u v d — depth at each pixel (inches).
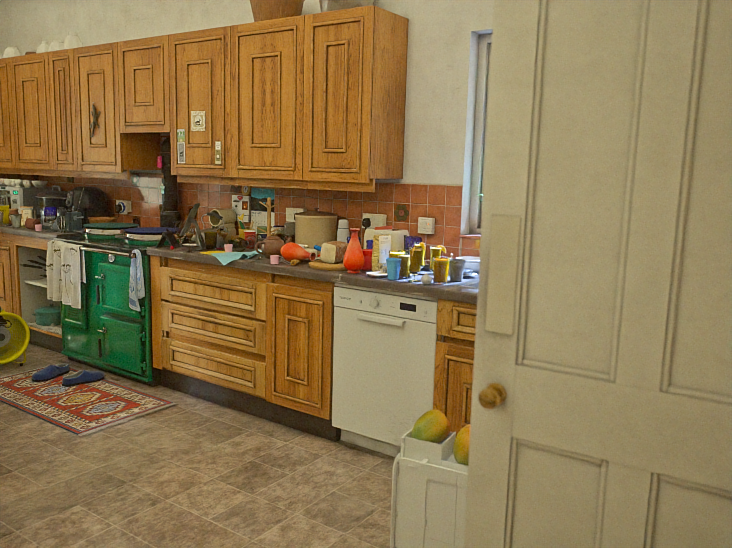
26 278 202.30
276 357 140.42
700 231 51.94
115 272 166.54
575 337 58.33
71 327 183.40
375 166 137.28
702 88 50.72
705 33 50.18
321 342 132.35
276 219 169.39
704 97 50.72
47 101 199.52
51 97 198.06
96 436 136.02
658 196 52.89
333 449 132.93
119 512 106.69
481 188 141.65
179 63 164.15
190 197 187.36
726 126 50.14
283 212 167.74
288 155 147.09
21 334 180.98
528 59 57.28
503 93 58.84
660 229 53.09
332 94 138.27
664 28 51.26
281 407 144.48
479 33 135.52
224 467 123.65
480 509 64.99
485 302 62.14
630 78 53.43
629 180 54.07
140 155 187.15
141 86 173.54
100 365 176.31
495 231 60.64
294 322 136.31
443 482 89.44
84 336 180.16
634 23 52.79
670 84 51.48
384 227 129.23
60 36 215.39
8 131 214.50
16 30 230.07
